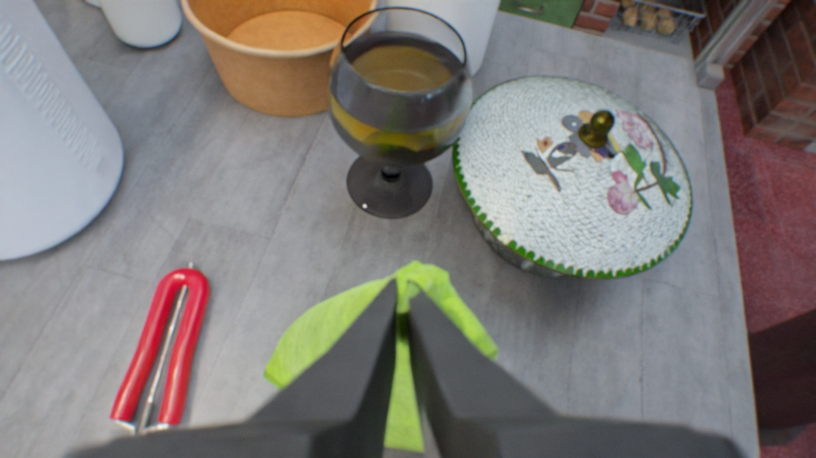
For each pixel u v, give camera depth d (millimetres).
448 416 73
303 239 345
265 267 332
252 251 337
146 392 284
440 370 82
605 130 269
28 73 242
